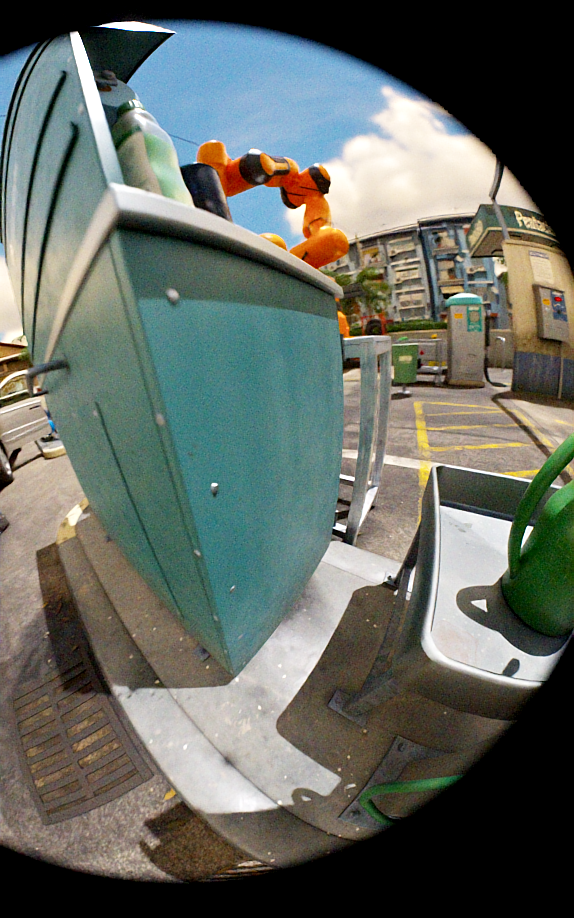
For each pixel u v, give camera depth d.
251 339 0.180
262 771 0.177
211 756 0.225
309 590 0.525
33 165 0.131
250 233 0.145
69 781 0.206
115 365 0.164
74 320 0.201
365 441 0.533
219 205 0.217
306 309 0.249
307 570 0.449
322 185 0.415
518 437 0.726
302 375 0.256
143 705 0.344
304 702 0.279
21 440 3.383
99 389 0.217
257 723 0.269
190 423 0.151
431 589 0.148
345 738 0.181
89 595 0.687
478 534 0.213
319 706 0.261
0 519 1.509
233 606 0.241
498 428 0.930
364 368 0.461
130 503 0.298
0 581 0.976
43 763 0.242
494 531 0.194
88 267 0.132
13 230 0.330
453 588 0.176
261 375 0.196
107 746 0.313
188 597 0.289
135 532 0.363
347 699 0.248
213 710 0.314
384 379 0.668
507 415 0.998
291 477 0.274
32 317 0.388
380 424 0.737
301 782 0.134
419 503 0.772
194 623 0.350
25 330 0.638
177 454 0.148
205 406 0.157
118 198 0.080
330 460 0.395
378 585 0.451
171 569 0.289
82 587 0.726
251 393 0.190
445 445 1.068
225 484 0.185
